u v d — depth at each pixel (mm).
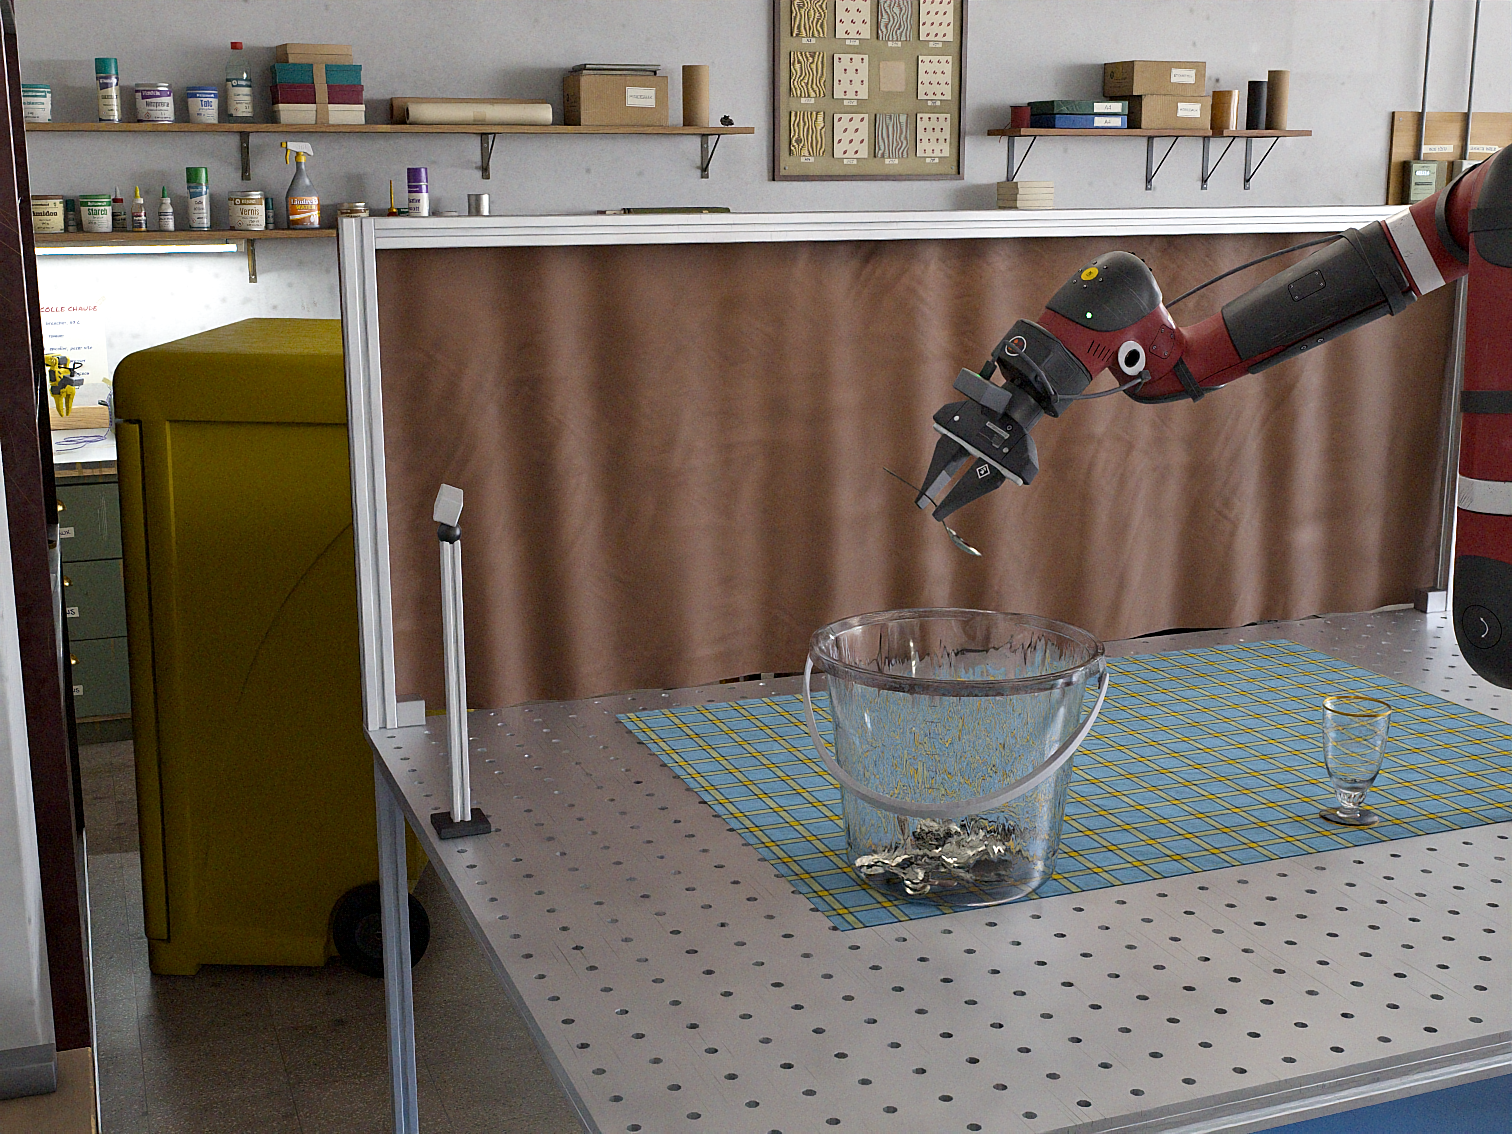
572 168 6091
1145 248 2859
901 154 6488
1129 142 6828
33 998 1882
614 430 2594
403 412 2487
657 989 1714
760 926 1855
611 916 1880
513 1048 3487
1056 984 1724
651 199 6210
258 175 5737
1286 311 1885
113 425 5510
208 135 5661
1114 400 2890
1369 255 1843
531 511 2574
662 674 2690
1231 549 3017
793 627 2764
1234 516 3008
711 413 2646
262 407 3526
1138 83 6534
